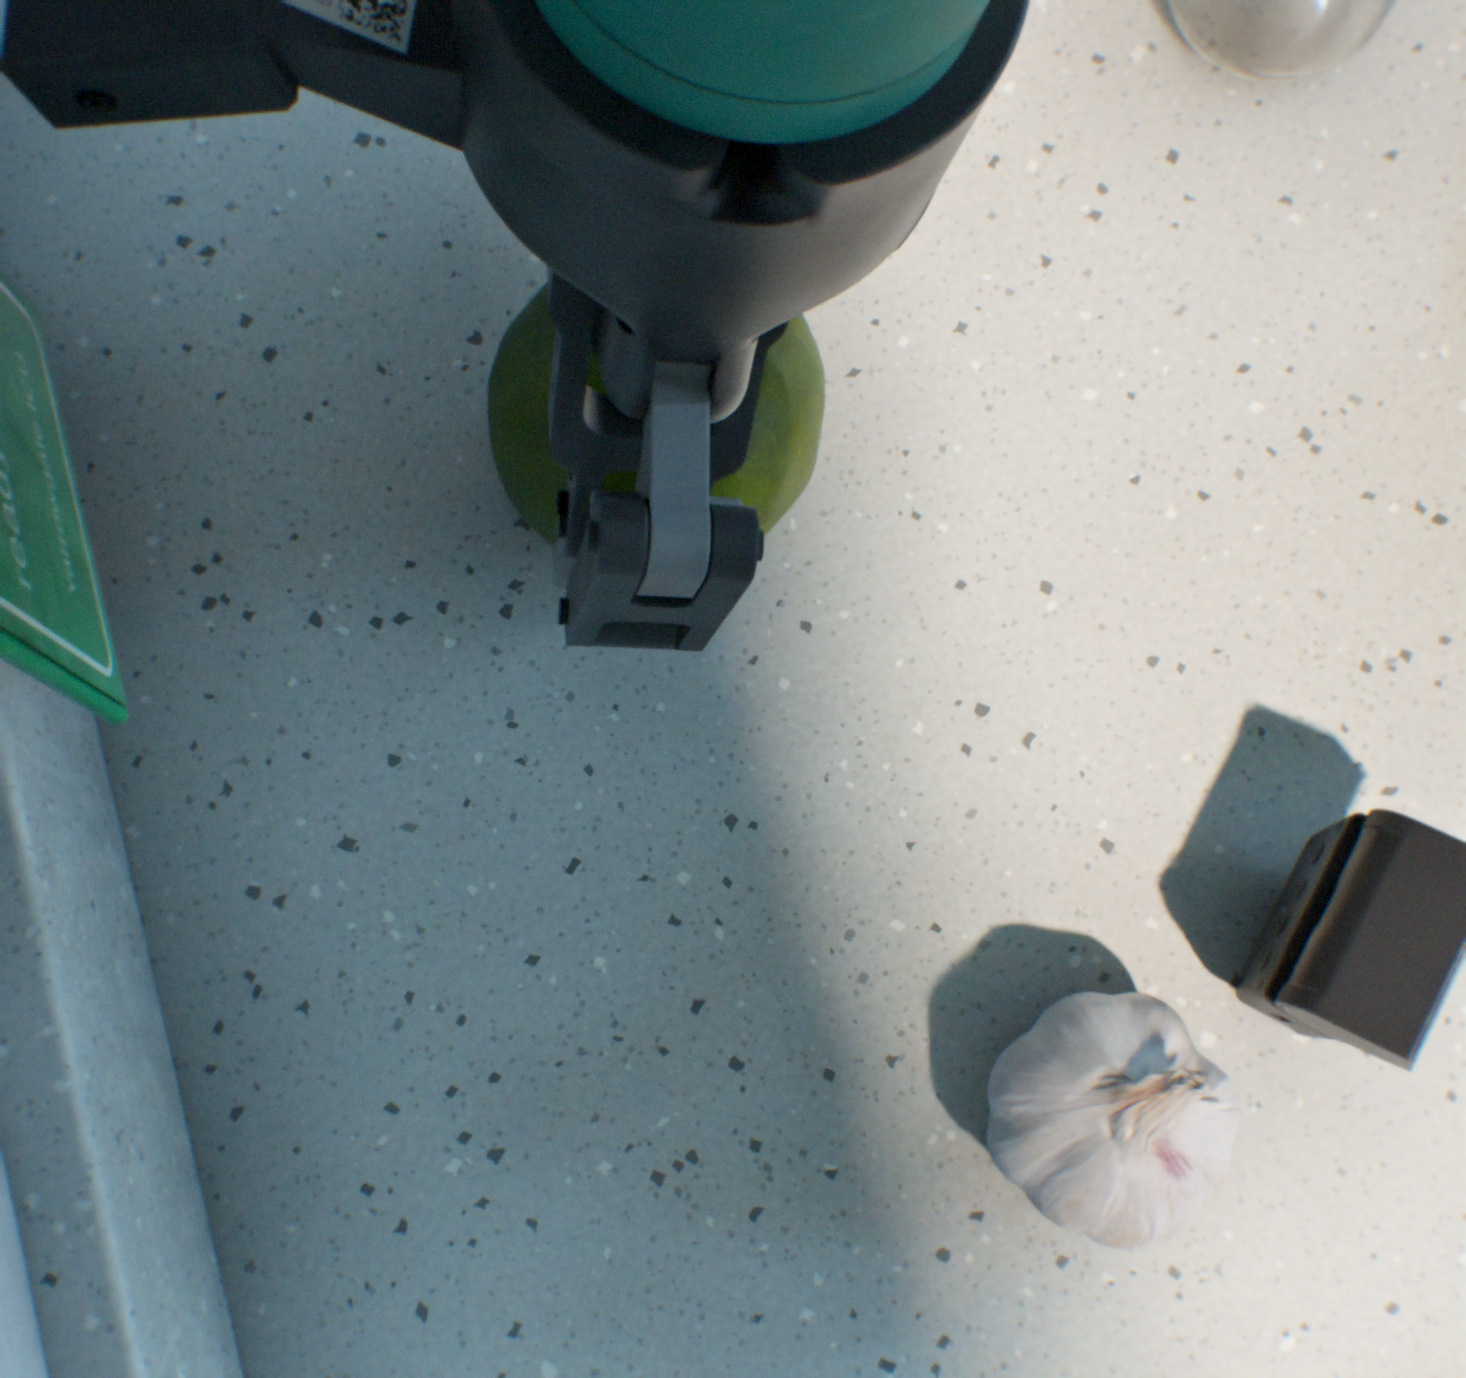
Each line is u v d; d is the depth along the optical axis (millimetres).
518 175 269
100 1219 358
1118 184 471
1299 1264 425
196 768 444
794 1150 429
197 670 448
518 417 398
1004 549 454
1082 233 469
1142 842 442
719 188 256
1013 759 445
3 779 373
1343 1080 432
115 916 415
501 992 435
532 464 399
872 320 464
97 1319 355
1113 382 462
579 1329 422
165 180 470
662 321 287
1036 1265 425
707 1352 421
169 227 468
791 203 255
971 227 469
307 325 463
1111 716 447
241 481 456
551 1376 420
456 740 445
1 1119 361
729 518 302
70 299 464
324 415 459
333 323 463
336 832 441
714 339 293
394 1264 424
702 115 243
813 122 244
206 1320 401
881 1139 430
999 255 467
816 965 436
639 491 315
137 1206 376
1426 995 382
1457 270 467
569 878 440
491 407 410
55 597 277
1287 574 453
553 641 450
